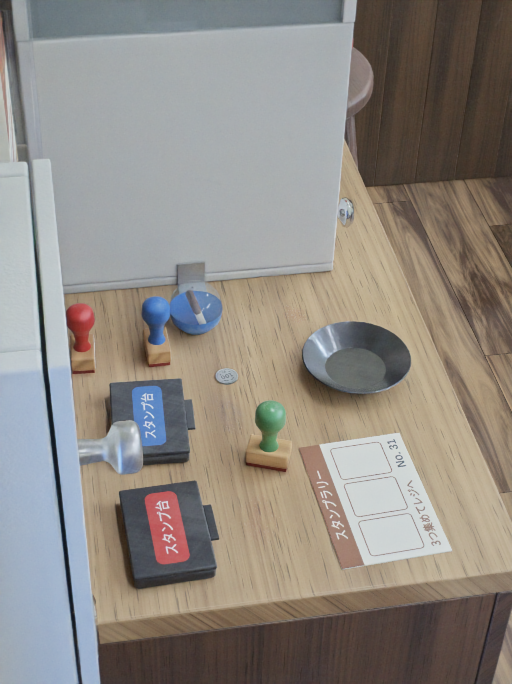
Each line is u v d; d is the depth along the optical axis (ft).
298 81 3.996
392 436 3.893
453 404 4.017
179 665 3.518
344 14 3.869
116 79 3.877
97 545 3.532
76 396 3.997
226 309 4.354
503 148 9.678
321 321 4.319
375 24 8.781
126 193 4.158
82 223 4.205
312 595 3.422
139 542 3.475
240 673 3.596
